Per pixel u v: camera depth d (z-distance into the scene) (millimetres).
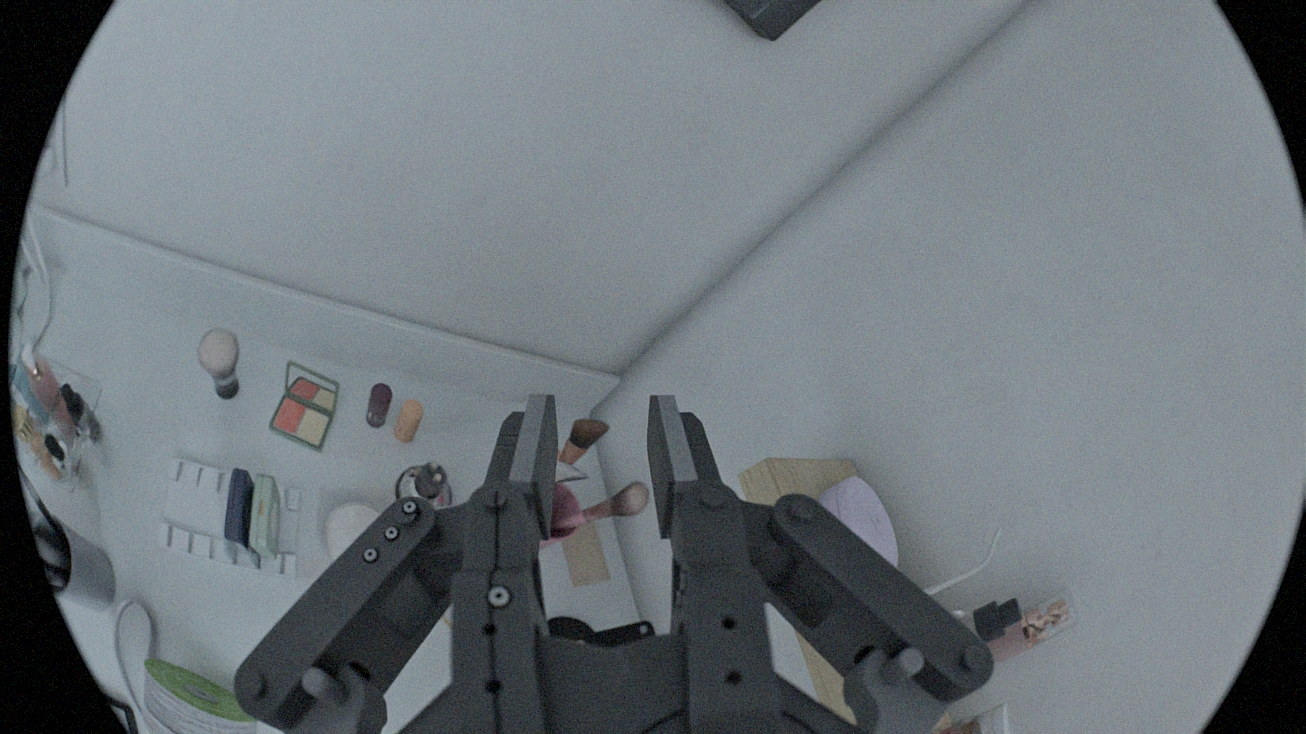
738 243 429
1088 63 154
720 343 449
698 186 355
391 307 353
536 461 85
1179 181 101
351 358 369
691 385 467
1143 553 106
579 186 322
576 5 197
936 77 287
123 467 101
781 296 402
